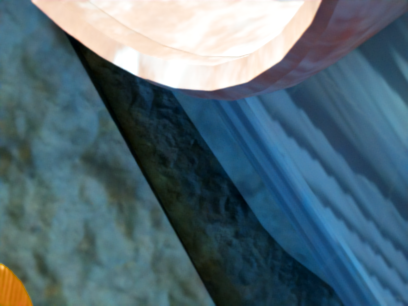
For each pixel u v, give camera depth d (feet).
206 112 0.932
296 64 0.456
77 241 0.852
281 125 0.787
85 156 0.872
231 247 0.930
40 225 0.844
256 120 0.786
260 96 0.786
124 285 0.859
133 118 0.925
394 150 0.813
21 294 0.246
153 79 0.572
